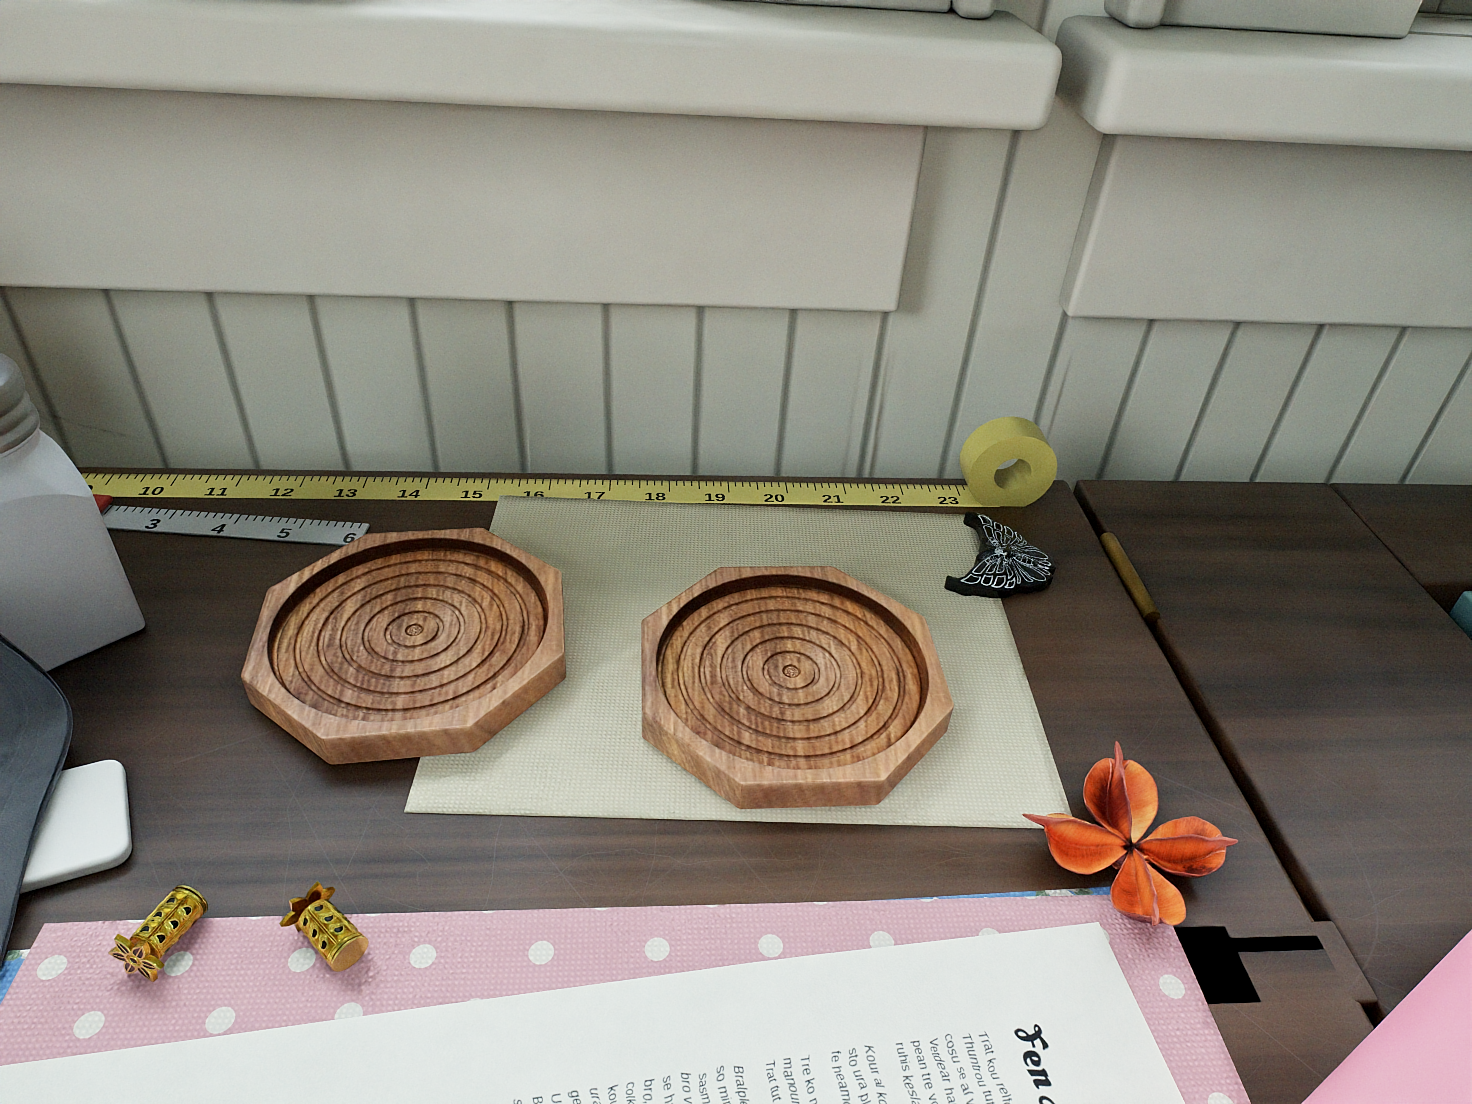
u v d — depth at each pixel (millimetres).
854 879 286
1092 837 294
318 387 460
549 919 269
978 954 268
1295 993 267
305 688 318
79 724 312
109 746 306
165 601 358
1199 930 280
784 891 281
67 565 315
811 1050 245
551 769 309
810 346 464
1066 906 282
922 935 272
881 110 339
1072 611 384
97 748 305
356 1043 240
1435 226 430
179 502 403
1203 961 272
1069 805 311
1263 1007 263
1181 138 400
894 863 291
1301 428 512
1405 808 319
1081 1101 240
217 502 404
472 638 340
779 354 466
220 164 381
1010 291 454
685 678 331
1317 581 409
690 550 398
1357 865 300
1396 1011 192
